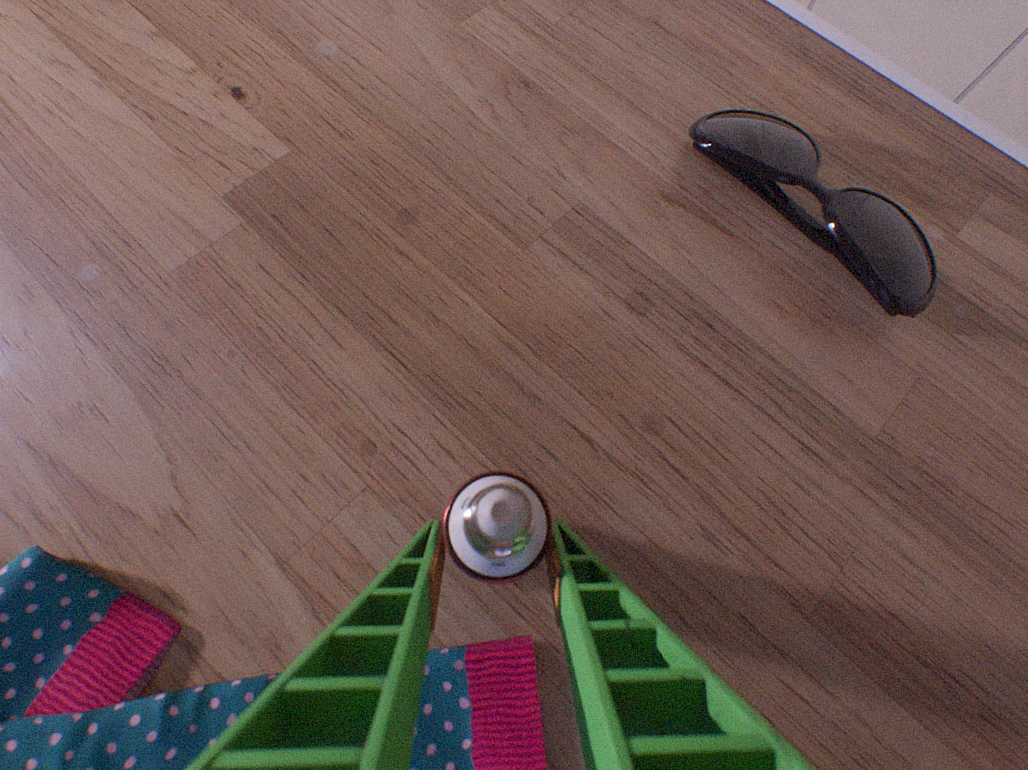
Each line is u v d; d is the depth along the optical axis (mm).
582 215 256
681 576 201
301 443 210
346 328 229
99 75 269
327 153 260
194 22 285
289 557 196
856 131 285
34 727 168
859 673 193
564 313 237
